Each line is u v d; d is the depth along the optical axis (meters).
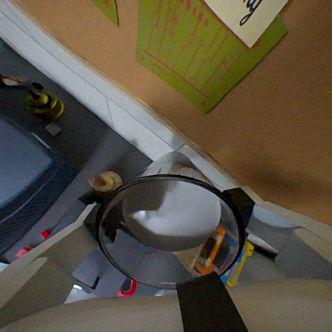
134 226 0.072
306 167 0.096
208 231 0.070
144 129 0.259
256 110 0.090
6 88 0.298
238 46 0.061
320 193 0.107
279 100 0.073
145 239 0.074
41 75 0.335
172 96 0.131
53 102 0.296
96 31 0.106
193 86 0.104
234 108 0.101
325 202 0.112
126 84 0.155
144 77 0.129
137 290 0.289
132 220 0.072
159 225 0.071
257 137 0.109
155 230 0.072
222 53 0.069
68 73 0.240
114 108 0.258
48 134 0.308
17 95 0.301
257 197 0.053
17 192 0.159
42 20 0.141
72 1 0.098
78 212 0.213
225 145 0.145
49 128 0.303
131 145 0.386
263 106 0.084
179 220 0.069
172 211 0.068
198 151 0.183
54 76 0.307
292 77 0.060
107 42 0.110
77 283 0.159
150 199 0.068
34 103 0.270
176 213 0.068
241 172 0.167
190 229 0.070
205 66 0.083
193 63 0.086
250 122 0.102
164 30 0.075
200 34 0.067
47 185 0.210
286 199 0.148
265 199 0.182
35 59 0.287
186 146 0.219
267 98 0.077
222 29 0.059
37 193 0.194
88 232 0.052
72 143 0.328
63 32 0.133
